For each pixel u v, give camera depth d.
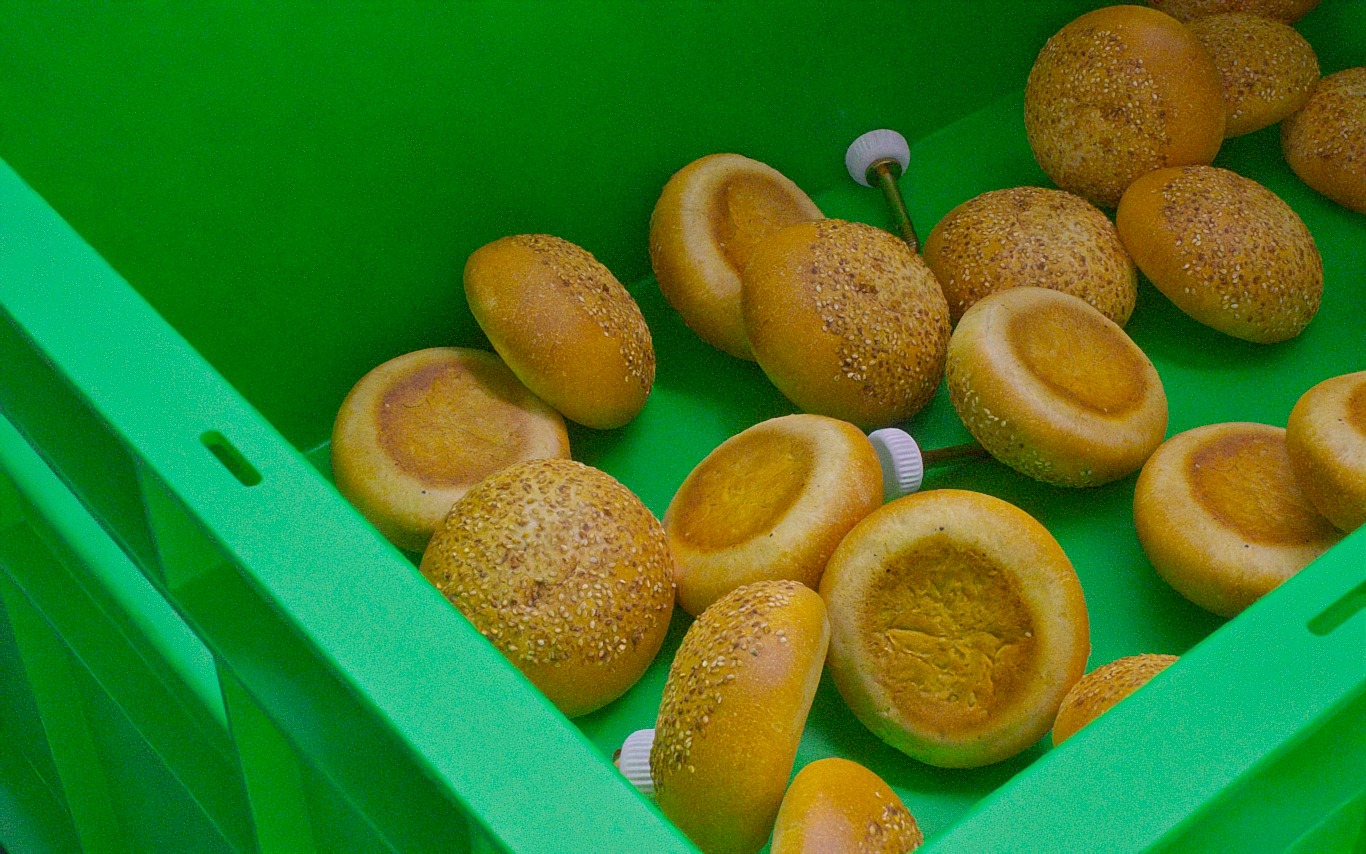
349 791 0.290
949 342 0.656
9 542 0.440
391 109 0.618
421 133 0.631
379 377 0.640
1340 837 0.355
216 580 0.319
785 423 0.616
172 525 0.311
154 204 0.580
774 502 0.591
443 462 0.620
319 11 0.581
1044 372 0.637
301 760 0.358
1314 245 0.713
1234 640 0.270
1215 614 0.611
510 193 0.670
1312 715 0.260
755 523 0.588
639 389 0.653
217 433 0.298
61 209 0.560
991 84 0.812
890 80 0.768
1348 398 0.590
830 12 0.725
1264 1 0.790
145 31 0.547
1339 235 0.759
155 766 0.453
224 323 0.620
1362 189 0.755
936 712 0.564
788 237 0.668
